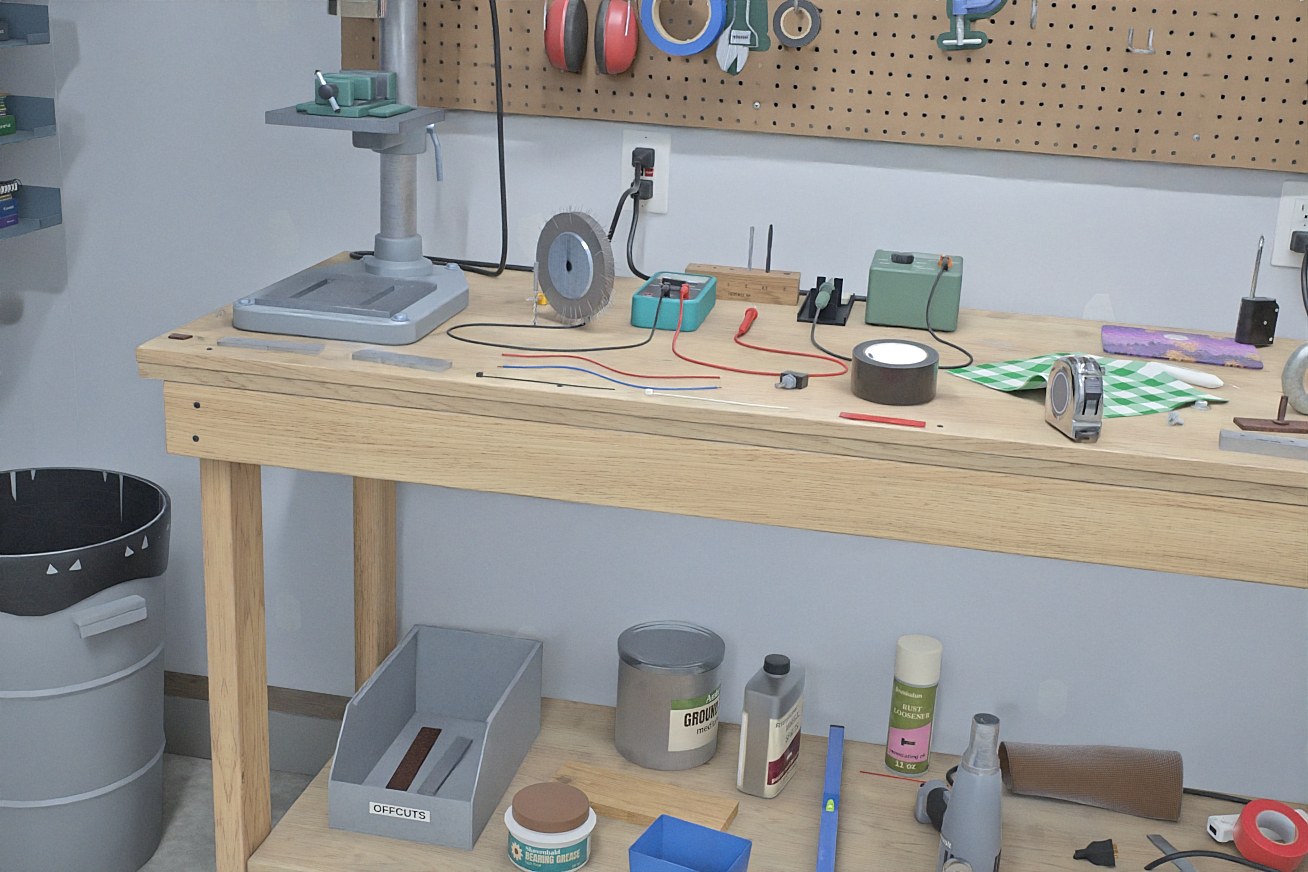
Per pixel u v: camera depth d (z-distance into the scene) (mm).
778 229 2224
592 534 2421
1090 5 2032
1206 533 1588
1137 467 1579
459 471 1730
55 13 2340
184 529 2562
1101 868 2092
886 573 2346
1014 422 1658
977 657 2357
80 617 2103
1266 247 2102
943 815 2081
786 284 2131
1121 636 2303
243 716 1948
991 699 2373
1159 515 1592
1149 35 2025
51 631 2117
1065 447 1588
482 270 2221
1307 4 1982
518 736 2237
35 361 2521
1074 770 2232
